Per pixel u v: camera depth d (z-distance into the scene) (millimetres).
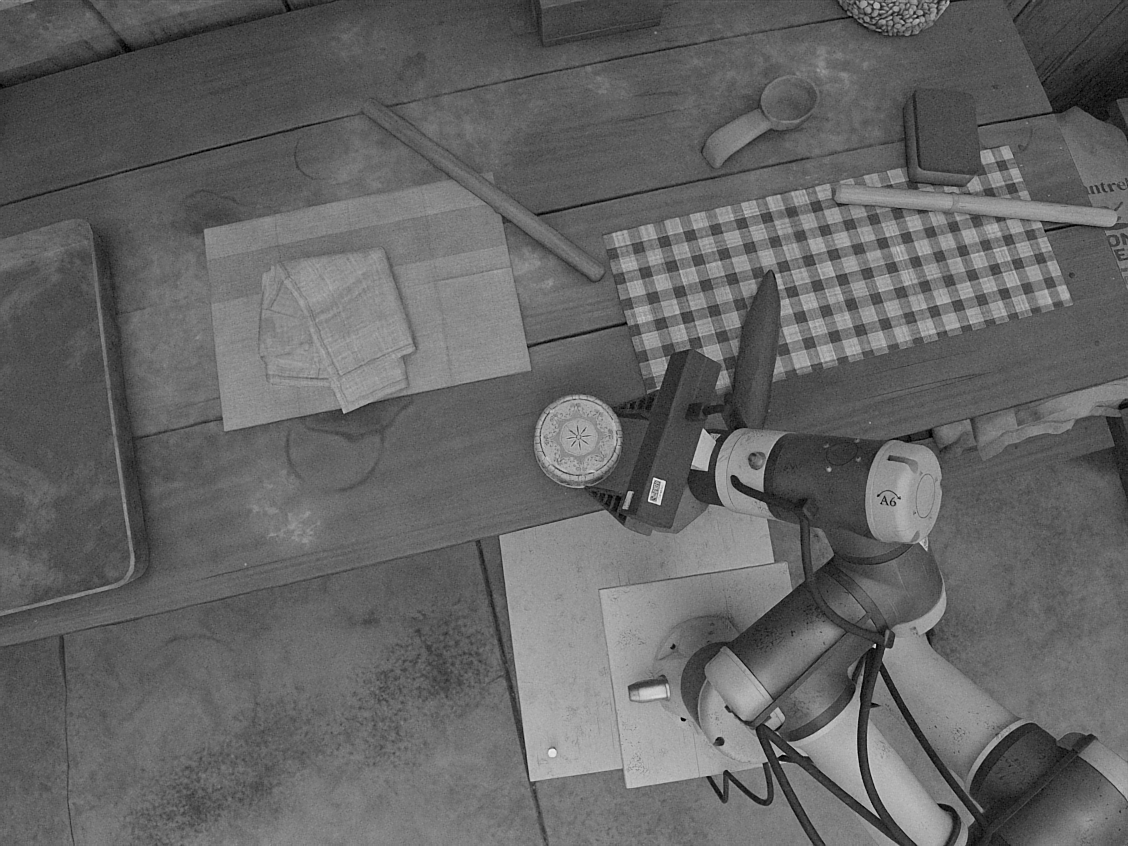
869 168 742
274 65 764
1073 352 705
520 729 1416
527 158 742
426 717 1415
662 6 742
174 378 701
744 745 609
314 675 1429
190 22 773
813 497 464
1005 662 1431
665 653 799
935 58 767
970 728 522
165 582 664
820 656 473
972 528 1481
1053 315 712
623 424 692
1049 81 1359
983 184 736
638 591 833
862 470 441
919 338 705
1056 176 741
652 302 711
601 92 757
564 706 1406
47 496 676
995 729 511
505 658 1441
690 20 774
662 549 1462
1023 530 1480
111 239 728
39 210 734
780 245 722
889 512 426
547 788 1391
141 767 1394
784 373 698
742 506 516
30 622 657
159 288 717
